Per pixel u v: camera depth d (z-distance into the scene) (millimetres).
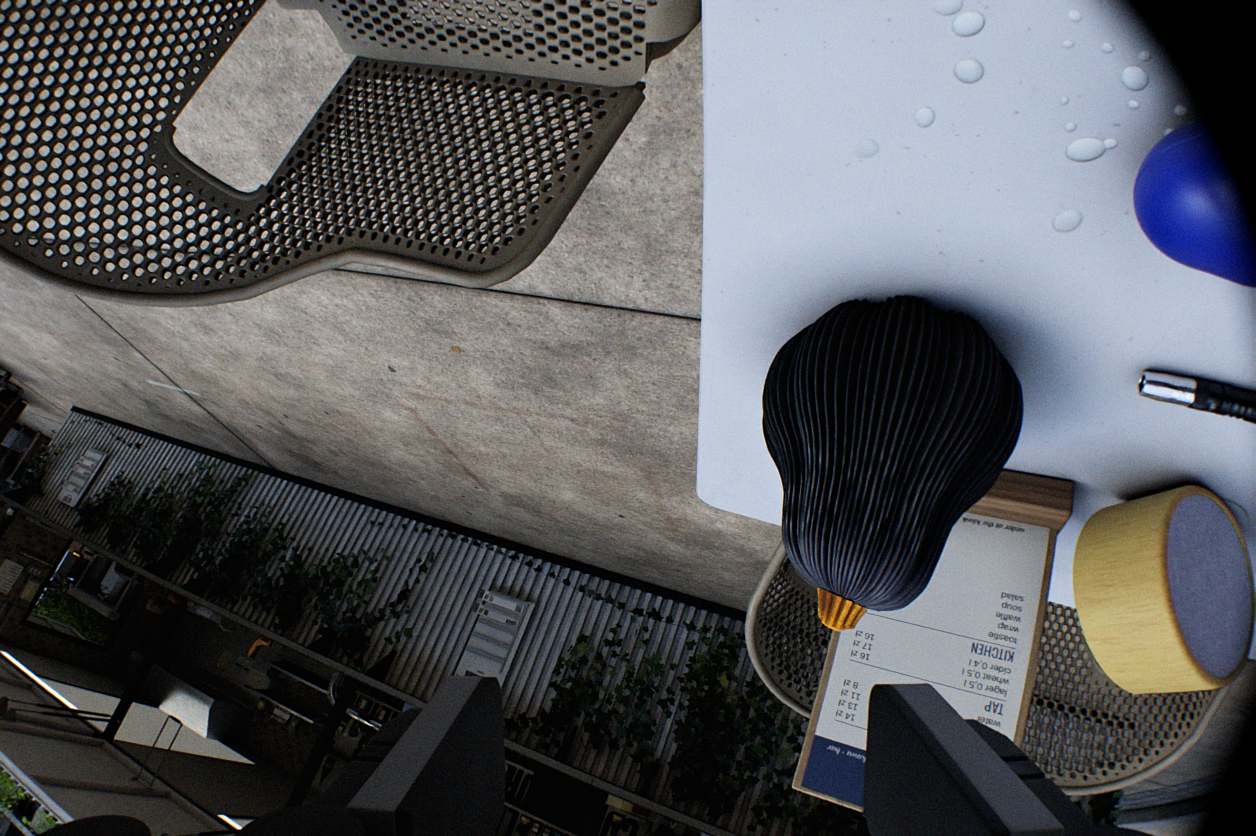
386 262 609
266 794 5356
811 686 982
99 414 5965
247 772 5800
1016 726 343
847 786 368
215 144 1633
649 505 2676
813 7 205
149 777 3983
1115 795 2505
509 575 4002
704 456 520
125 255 620
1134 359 269
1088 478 353
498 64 608
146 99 588
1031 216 236
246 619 4502
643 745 3227
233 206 646
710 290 351
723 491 562
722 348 391
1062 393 307
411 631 3926
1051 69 186
